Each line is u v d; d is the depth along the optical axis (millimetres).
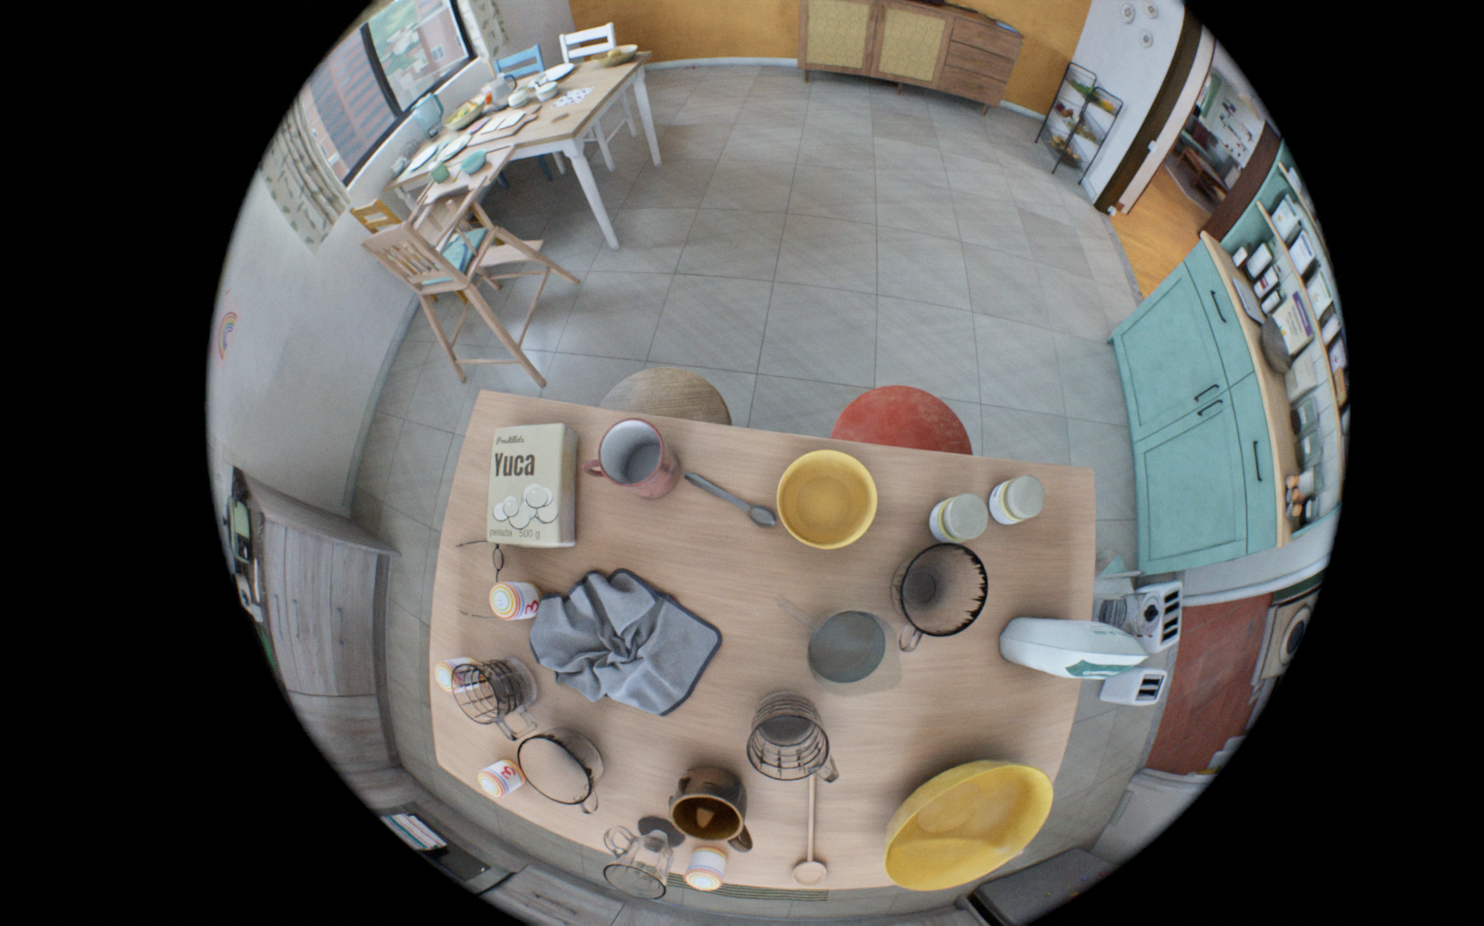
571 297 1753
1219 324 848
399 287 1598
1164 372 1209
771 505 525
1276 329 599
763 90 2500
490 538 451
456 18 1053
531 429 509
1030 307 1739
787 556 501
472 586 467
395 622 1137
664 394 867
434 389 1584
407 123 1171
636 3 2084
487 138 1179
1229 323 789
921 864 274
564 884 565
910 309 1713
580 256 1851
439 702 380
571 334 1675
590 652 433
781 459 548
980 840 288
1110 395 1566
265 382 676
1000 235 1919
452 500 516
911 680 435
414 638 1125
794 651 455
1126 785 764
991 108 2571
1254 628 917
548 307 1736
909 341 1653
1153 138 1360
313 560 710
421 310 1780
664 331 1671
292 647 395
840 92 2498
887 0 1709
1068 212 2059
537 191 2099
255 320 542
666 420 568
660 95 2523
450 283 1122
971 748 386
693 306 1716
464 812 750
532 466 490
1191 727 790
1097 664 275
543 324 1700
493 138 1178
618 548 501
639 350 1639
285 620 420
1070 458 1457
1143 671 884
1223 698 779
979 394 1565
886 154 2160
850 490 525
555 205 2026
